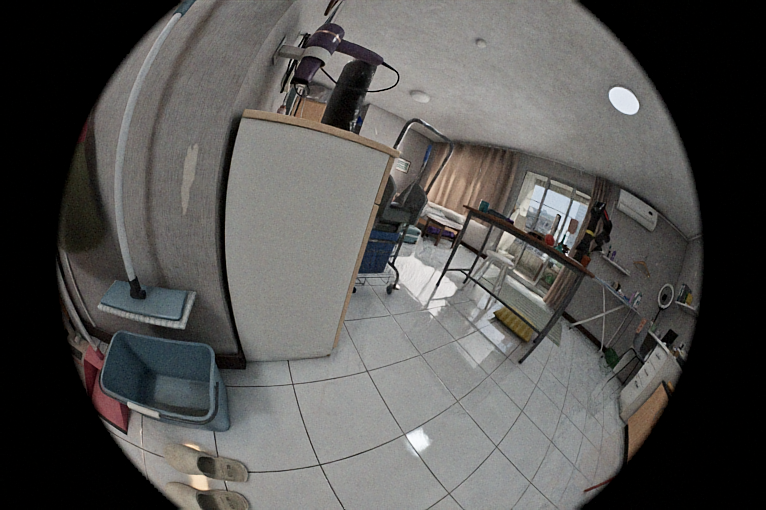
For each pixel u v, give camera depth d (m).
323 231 0.424
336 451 0.333
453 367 0.785
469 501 0.160
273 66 0.271
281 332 0.506
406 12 0.595
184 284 0.278
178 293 0.254
